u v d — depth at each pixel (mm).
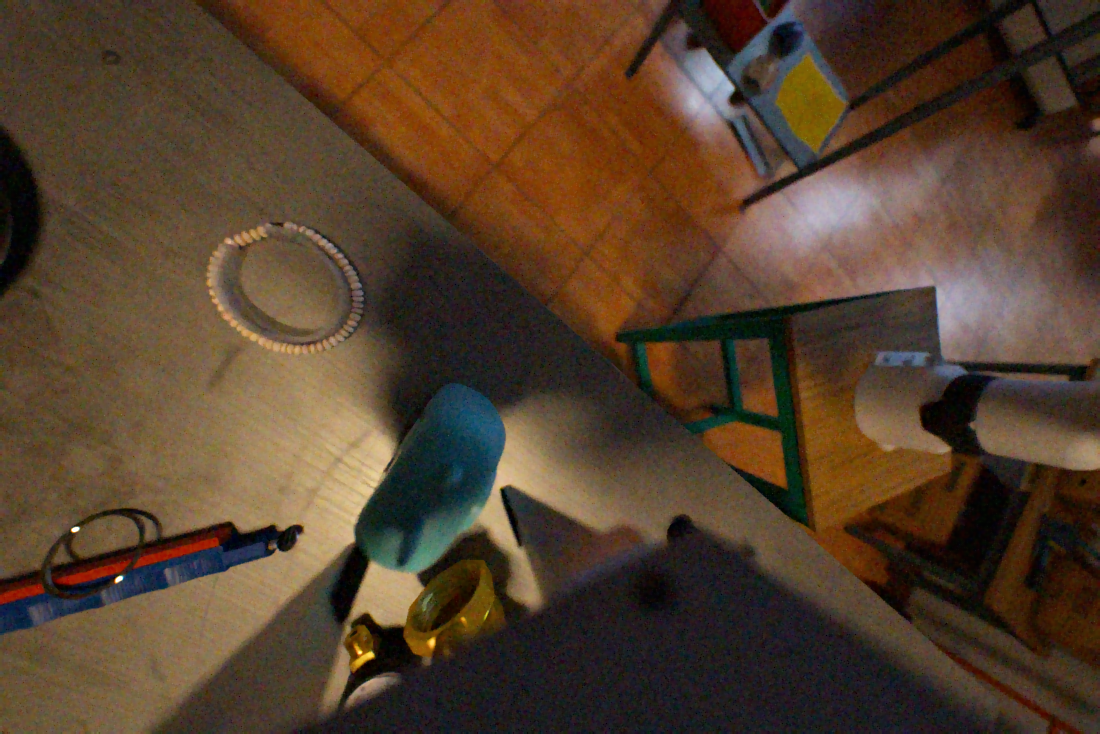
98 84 165
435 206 1002
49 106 160
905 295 630
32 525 163
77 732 170
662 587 53
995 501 1418
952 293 1709
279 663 73
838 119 1127
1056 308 1992
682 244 1248
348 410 200
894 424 556
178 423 177
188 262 177
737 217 1316
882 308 613
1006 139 1802
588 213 1139
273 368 189
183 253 176
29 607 154
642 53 1103
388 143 961
